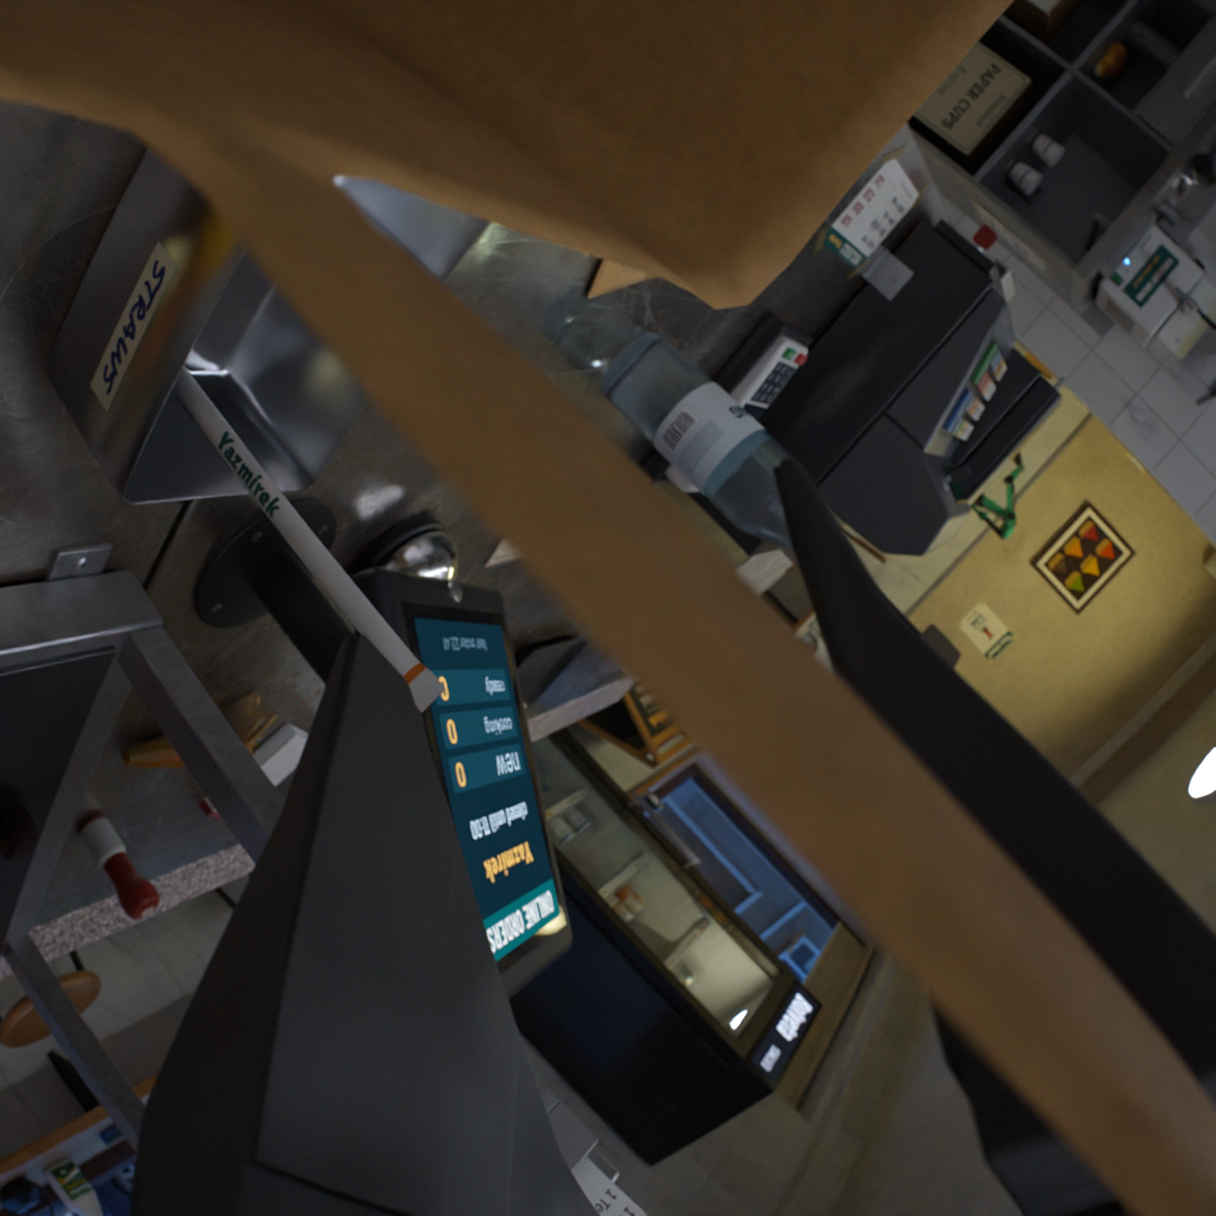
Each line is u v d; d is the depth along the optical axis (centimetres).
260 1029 8.8
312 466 39.4
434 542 66.3
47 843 50.8
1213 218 250.2
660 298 68.0
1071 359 280.2
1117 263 223.8
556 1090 310.1
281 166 5.2
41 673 38.8
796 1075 424.1
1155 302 232.5
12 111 22.6
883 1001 472.1
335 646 53.5
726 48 12.1
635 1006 297.5
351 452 54.8
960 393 96.6
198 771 41.9
